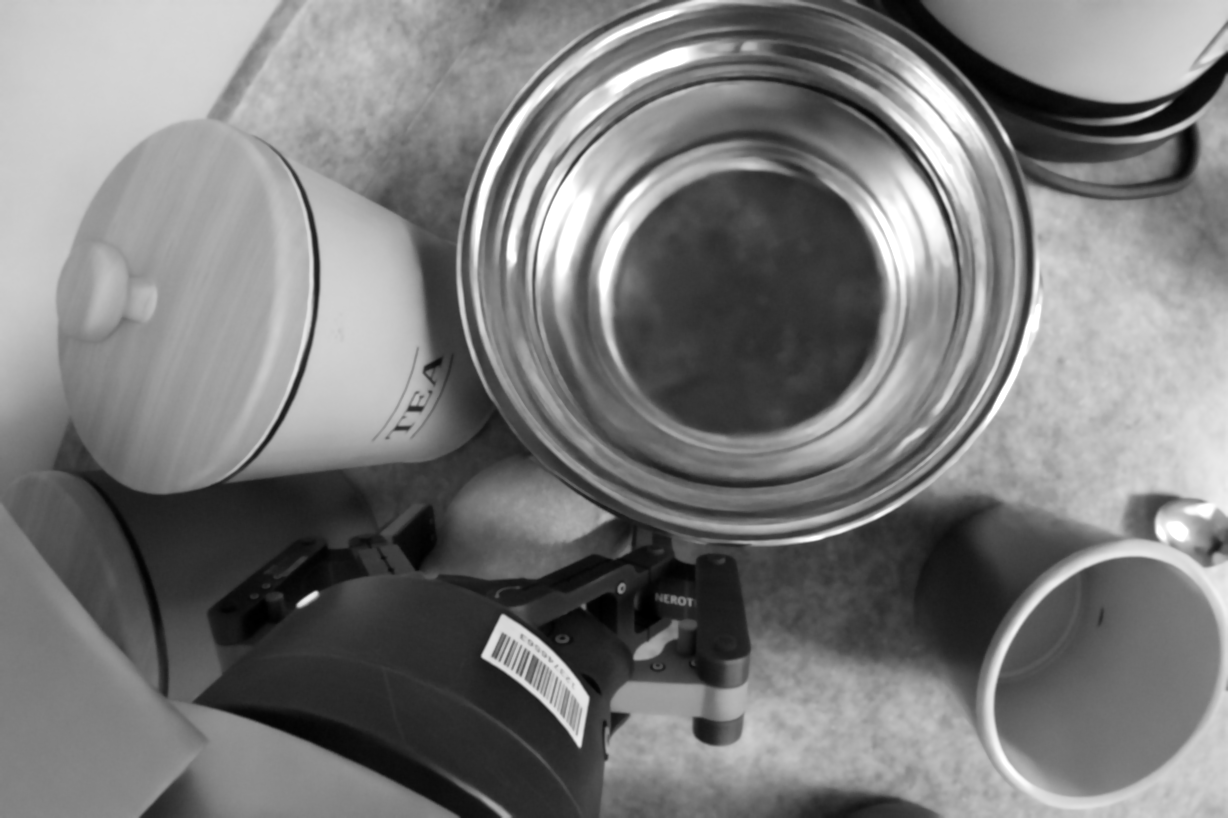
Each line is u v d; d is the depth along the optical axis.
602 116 0.190
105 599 0.149
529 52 0.269
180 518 0.186
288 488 0.248
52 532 0.157
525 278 0.197
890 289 0.220
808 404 0.231
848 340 0.227
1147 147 0.186
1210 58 0.142
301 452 0.168
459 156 0.278
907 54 0.143
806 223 0.230
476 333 0.172
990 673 0.140
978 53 0.187
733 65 0.180
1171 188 0.193
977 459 0.223
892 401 0.207
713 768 0.250
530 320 0.197
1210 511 0.190
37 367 0.195
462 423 0.252
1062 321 0.213
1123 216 0.204
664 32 0.165
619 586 0.161
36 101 0.140
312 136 0.239
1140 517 0.204
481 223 0.174
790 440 0.230
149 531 0.171
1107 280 0.207
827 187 0.225
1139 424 0.205
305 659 0.080
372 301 0.167
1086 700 0.174
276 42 0.194
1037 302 0.154
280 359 0.134
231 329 0.133
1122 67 0.154
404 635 0.089
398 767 0.068
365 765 0.068
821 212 0.229
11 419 0.195
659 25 0.162
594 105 0.186
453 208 0.279
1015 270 0.137
